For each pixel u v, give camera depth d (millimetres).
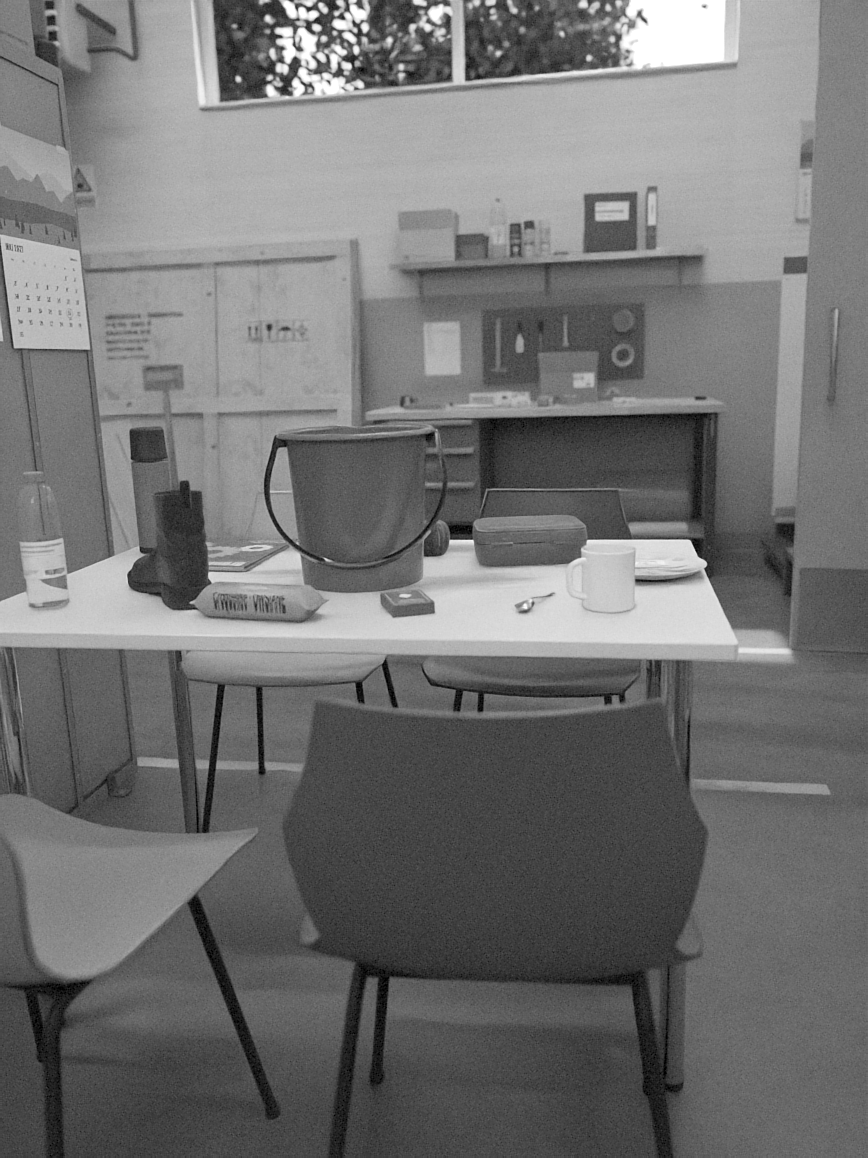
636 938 964
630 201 5090
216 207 5620
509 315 5470
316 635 1360
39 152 2244
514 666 2112
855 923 1890
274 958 1841
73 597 1644
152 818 2438
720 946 1831
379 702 3223
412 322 5574
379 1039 1472
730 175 5121
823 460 3436
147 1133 1427
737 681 3310
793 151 5045
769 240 5158
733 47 5079
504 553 1766
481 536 1763
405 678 3460
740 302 5251
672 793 906
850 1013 1634
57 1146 1040
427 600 1461
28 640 1434
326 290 5532
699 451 5364
